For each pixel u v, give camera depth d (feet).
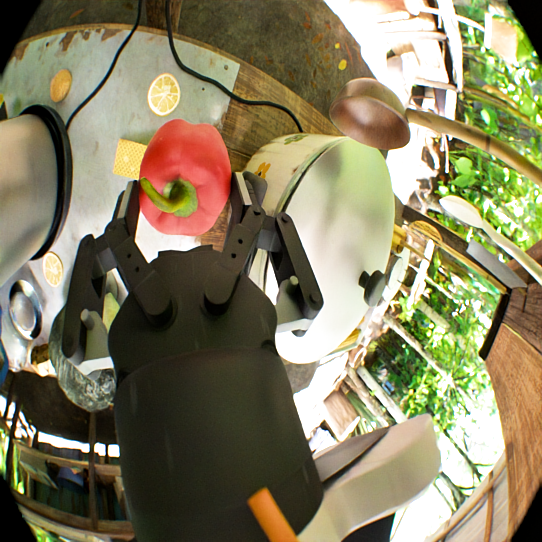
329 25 2.982
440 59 2.777
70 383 0.436
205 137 0.390
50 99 0.272
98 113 0.485
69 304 0.180
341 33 3.187
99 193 0.620
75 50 0.262
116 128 0.567
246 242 0.325
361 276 0.738
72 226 0.570
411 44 3.167
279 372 0.200
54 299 0.576
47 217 0.376
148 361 0.203
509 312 0.796
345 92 0.354
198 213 0.480
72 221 0.564
